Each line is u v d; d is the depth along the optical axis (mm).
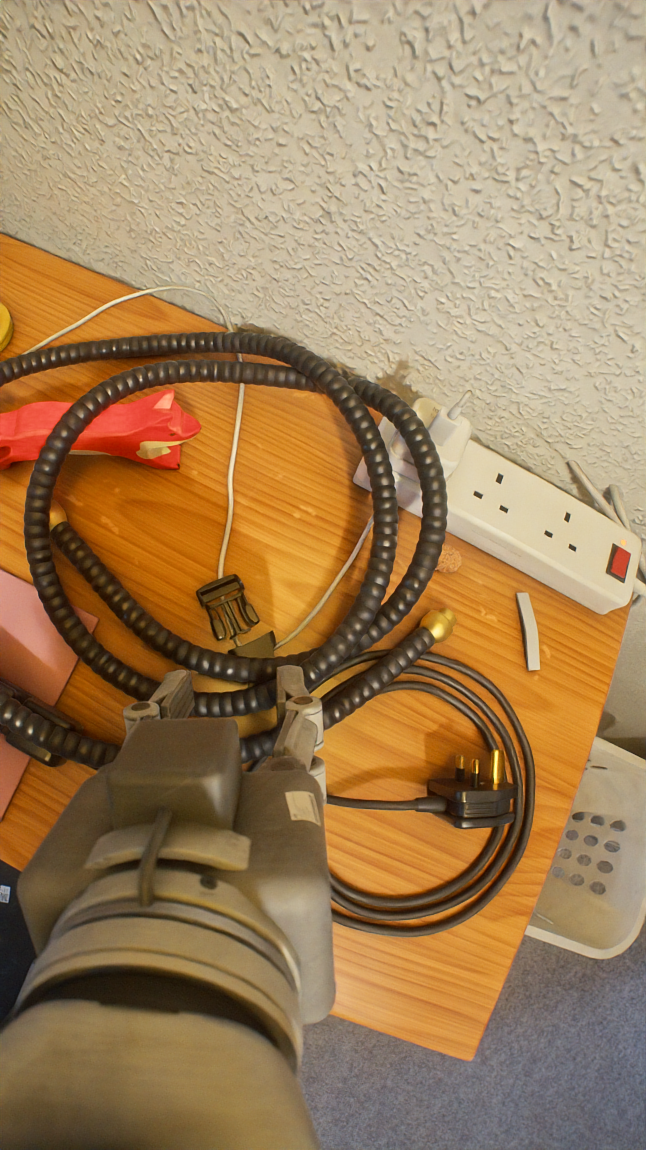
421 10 200
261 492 391
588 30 184
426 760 357
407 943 321
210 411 402
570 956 1109
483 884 333
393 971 314
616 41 183
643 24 176
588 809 870
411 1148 942
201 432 396
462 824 303
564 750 375
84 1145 66
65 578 350
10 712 272
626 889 701
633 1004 1097
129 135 315
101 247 431
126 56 267
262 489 392
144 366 337
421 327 374
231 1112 71
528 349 347
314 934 116
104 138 324
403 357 410
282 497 393
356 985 308
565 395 367
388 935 316
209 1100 71
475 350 370
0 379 338
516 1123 986
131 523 368
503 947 329
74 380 391
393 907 322
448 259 312
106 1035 77
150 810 128
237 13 228
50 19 264
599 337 311
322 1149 917
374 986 309
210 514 380
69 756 279
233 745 148
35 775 313
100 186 366
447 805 326
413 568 329
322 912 117
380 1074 976
